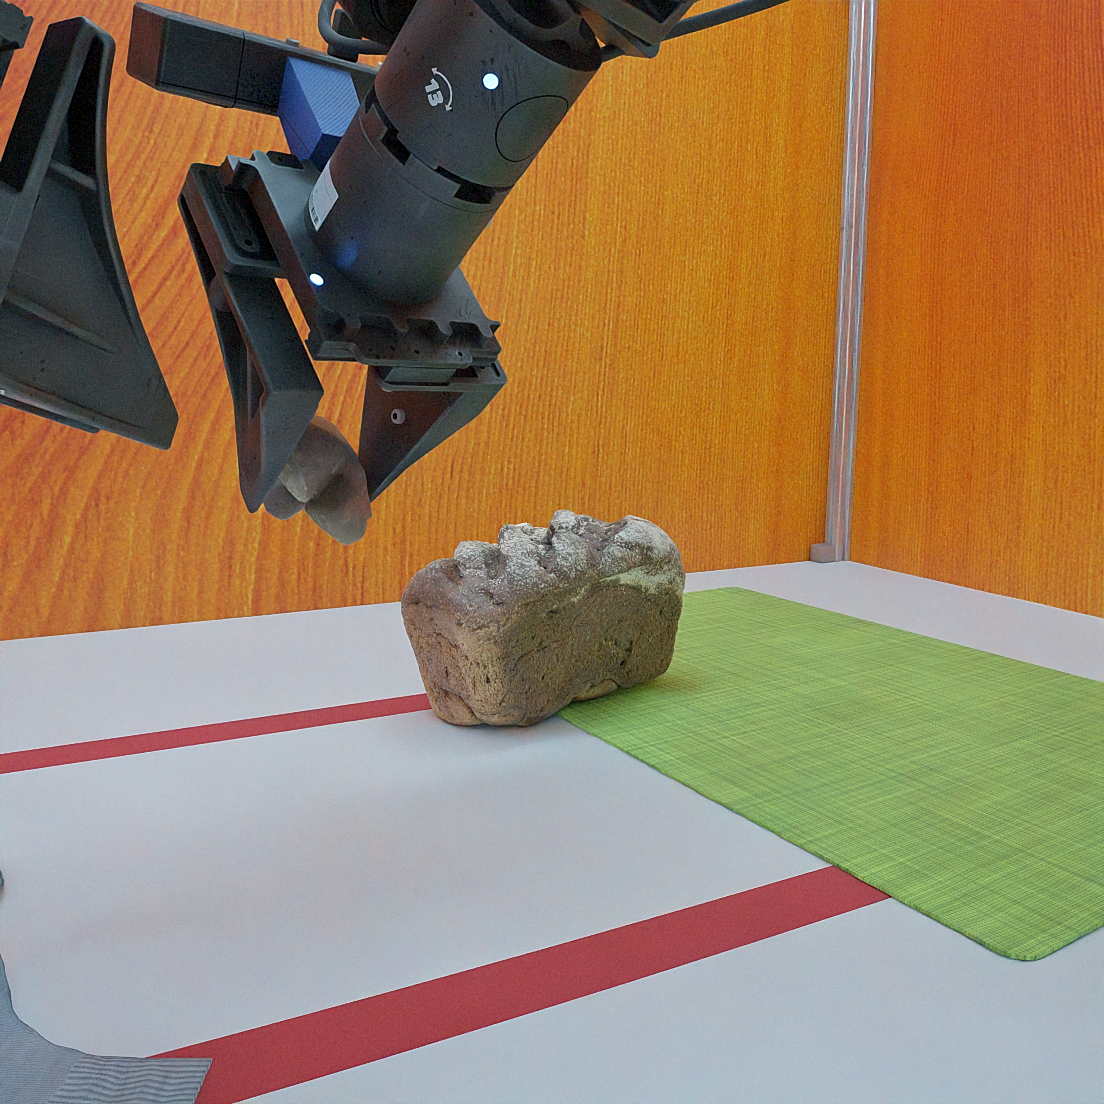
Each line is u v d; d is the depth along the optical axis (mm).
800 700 569
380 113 310
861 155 957
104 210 271
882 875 365
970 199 865
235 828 405
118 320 294
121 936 324
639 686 594
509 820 415
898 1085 256
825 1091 254
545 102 296
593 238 858
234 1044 271
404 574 825
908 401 946
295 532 777
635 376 899
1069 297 788
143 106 680
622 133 855
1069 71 770
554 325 854
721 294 929
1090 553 788
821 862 380
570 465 882
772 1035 277
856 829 403
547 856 384
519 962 312
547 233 837
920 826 406
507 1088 256
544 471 871
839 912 343
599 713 545
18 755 479
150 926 330
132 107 677
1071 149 775
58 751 485
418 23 291
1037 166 803
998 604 831
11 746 491
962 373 887
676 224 894
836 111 959
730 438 959
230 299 340
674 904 349
